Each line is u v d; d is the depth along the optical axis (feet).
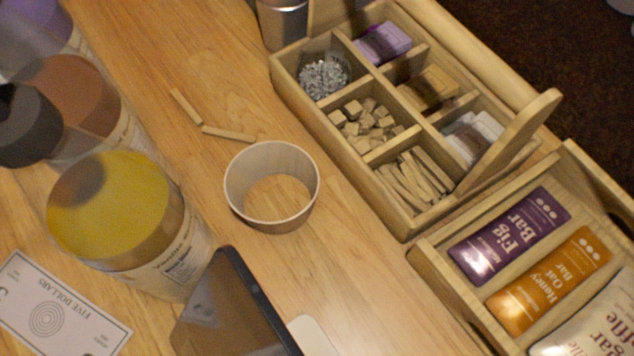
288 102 1.615
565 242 1.380
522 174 1.393
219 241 1.270
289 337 0.837
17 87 0.571
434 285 1.317
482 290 1.349
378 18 1.690
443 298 1.314
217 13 1.870
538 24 5.762
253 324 0.888
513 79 0.972
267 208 1.492
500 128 1.452
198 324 1.090
